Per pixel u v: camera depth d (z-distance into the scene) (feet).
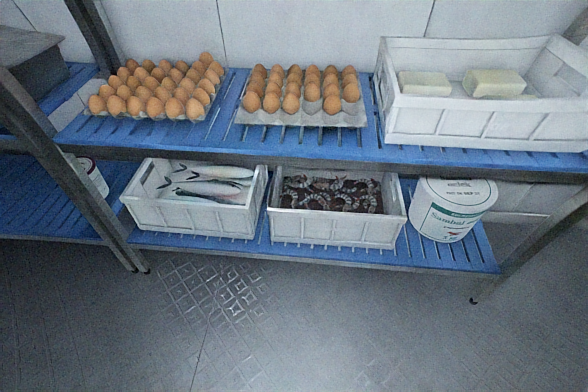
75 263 4.119
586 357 3.349
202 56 2.929
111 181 4.044
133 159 4.342
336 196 3.547
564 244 4.207
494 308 3.622
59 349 3.415
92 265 4.094
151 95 2.546
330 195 3.640
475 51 2.602
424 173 2.236
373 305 3.671
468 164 2.130
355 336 3.439
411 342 3.385
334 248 3.298
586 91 2.157
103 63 3.146
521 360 3.276
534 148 2.148
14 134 2.370
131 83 2.609
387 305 3.669
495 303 3.662
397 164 2.201
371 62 2.997
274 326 3.526
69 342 3.455
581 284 3.842
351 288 3.818
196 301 3.740
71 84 2.940
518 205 4.203
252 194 3.108
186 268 4.043
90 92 3.594
